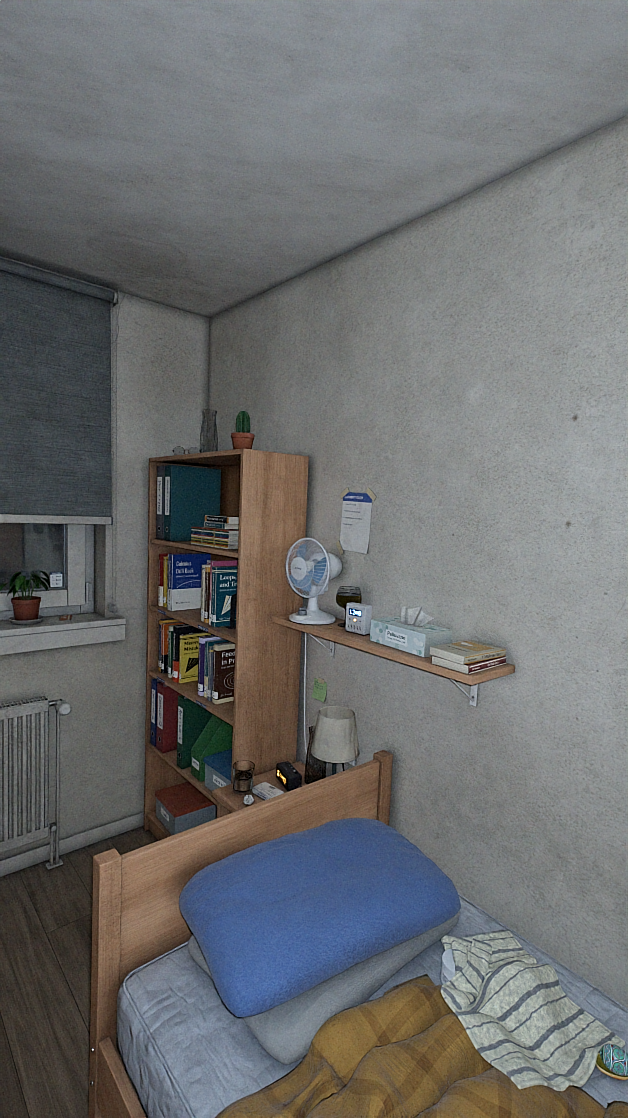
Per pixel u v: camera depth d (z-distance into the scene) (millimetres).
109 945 1259
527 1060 1055
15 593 2320
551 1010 1185
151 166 1513
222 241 1913
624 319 1274
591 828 1370
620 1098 1058
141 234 1893
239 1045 1120
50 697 2412
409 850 1439
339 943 1154
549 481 1418
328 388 2051
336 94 1226
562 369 1384
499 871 1571
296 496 2097
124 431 2491
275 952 1113
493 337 1526
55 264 2172
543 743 1455
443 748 1703
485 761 1591
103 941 1249
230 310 2547
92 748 2556
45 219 1830
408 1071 1015
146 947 1333
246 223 1785
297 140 1379
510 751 1529
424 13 1027
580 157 1340
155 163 1499
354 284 1930
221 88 1225
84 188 1637
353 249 1927
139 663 2656
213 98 1255
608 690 1326
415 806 1798
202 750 2401
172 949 1361
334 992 1153
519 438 1476
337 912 1206
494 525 1542
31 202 1731
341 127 1327
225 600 2210
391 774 1842
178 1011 1188
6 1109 1490
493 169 1463
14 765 2253
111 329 2409
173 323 2583
